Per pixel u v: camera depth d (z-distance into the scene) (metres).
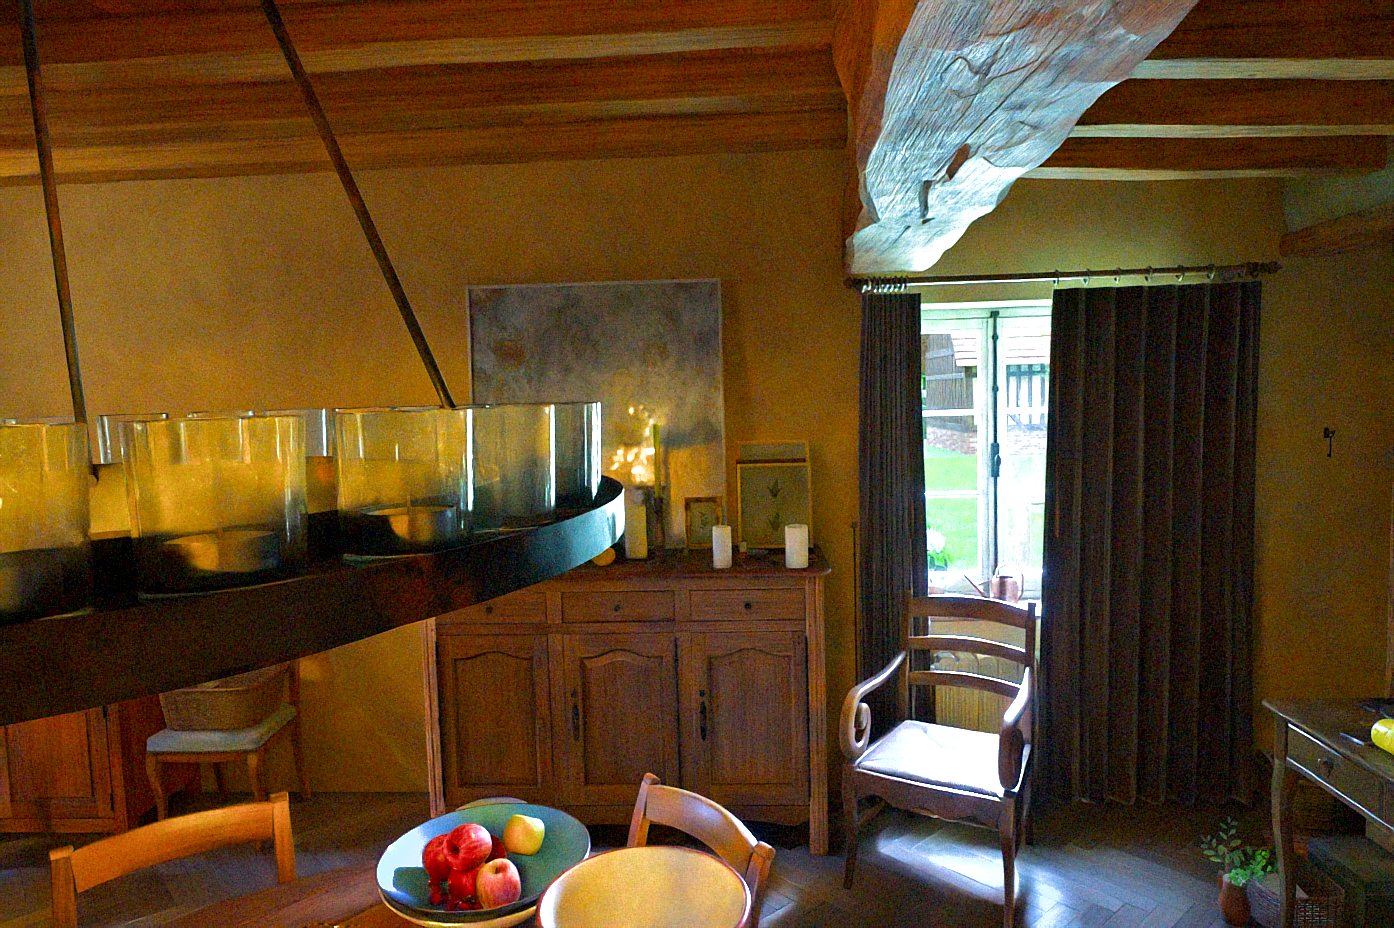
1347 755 2.238
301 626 0.292
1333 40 1.883
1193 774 3.526
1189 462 3.422
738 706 3.240
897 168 1.386
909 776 2.940
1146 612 3.524
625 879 1.526
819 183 3.595
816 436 3.675
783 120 3.063
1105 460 3.426
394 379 3.765
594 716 3.276
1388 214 2.910
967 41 0.835
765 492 3.571
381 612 0.315
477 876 1.606
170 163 3.202
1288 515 3.583
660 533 3.246
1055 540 3.513
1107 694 3.567
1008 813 2.756
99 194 3.781
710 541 3.627
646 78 2.467
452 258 3.710
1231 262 3.521
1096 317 3.395
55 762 3.472
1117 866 3.134
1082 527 3.517
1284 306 3.522
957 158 1.374
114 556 0.318
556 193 3.662
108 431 3.861
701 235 3.640
